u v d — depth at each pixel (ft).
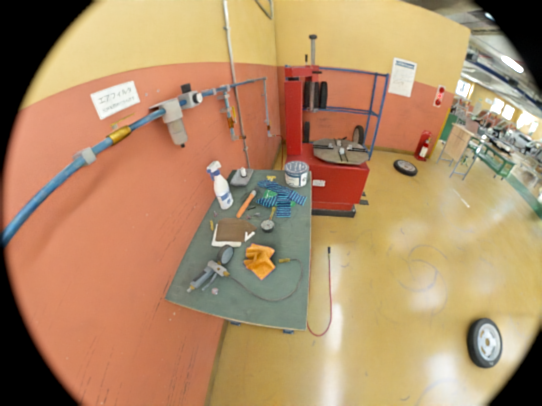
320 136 10.055
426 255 4.562
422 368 2.328
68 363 0.392
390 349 2.870
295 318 1.580
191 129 2.100
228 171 3.519
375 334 3.206
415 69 5.917
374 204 6.421
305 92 6.997
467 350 2.206
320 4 4.626
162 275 1.709
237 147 3.866
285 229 2.446
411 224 5.558
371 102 7.857
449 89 5.971
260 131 5.708
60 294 0.534
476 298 3.117
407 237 5.163
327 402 2.229
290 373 2.772
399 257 4.658
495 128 17.009
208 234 2.422
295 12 5.079
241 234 2.344
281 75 7.641
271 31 5.342
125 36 0.710
